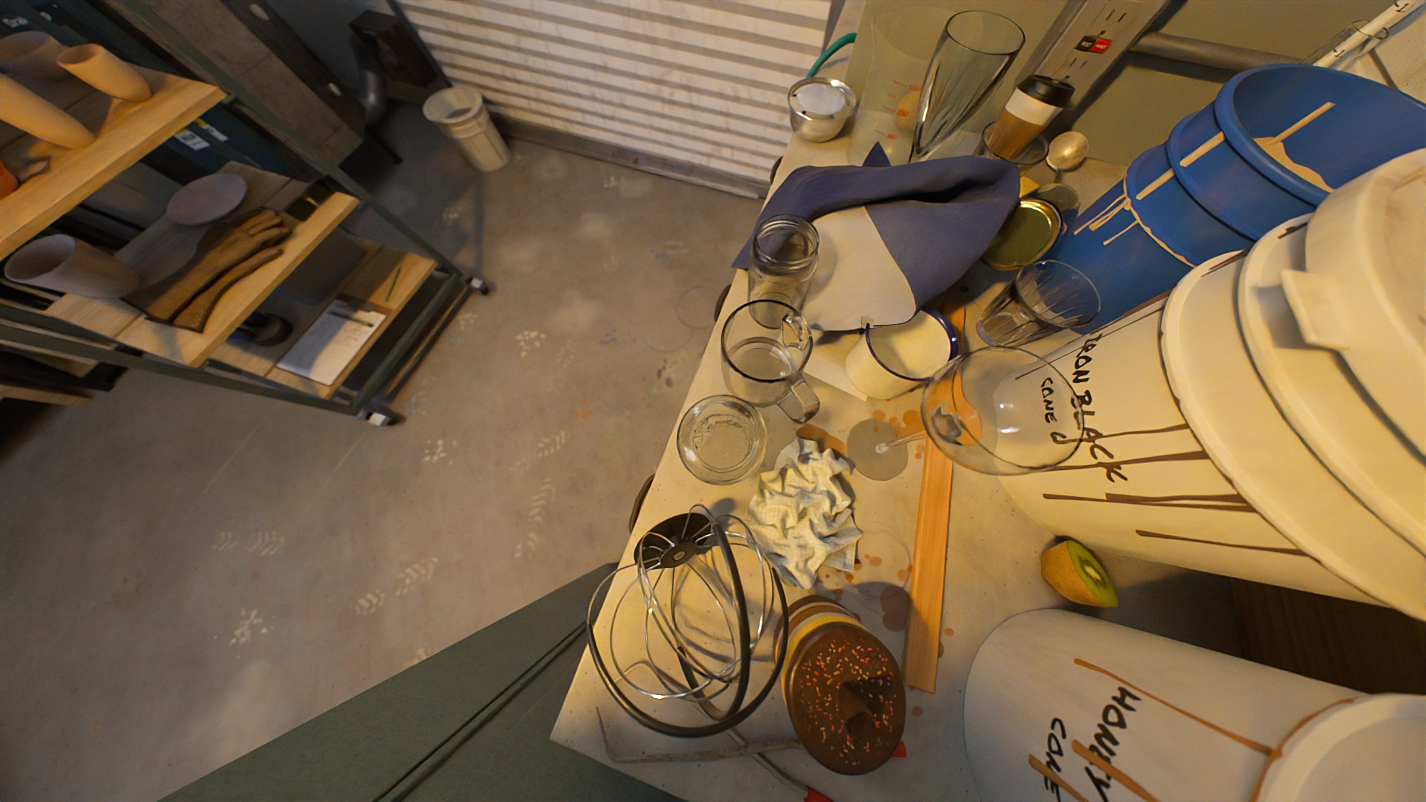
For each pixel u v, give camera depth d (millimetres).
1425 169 158
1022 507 327
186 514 1098
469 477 1153
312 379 1038
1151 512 222
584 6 1153
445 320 1366
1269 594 286
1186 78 408
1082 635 244
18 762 883
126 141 637
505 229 1538
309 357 1062
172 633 986
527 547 1079
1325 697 155
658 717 270
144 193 1477
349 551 1068
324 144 1335
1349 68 350
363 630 995
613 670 280
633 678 278
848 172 348
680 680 278
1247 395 167
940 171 313
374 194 1601
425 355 1311
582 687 276
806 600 289
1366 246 138
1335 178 298
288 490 1129
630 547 313
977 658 284
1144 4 344
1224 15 360
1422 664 219
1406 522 134
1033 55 423
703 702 232
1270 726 149
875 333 372
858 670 221
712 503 327
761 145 1396
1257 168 238
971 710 266
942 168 312
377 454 1175
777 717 271
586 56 1294
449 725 363
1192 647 213
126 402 1227
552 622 631
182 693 938
